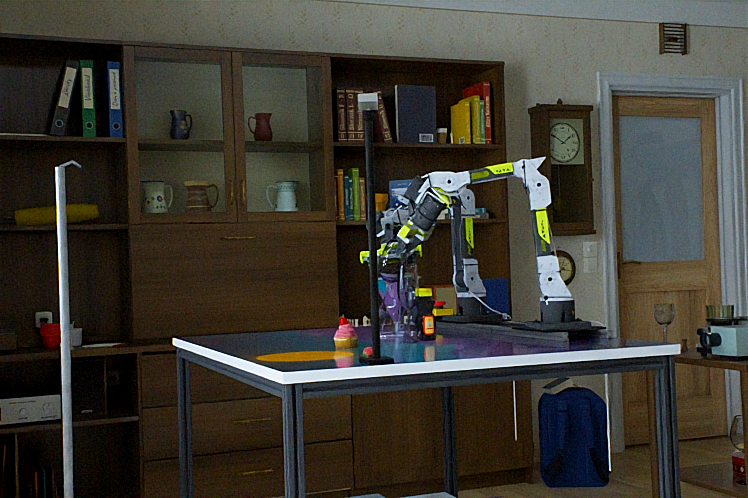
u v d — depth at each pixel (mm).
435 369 2195
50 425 3908
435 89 5035
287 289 4396
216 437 4124
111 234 4421
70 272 4353
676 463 2432
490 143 4875
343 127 4586
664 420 2427
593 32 5410
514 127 5216
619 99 5580
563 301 2727
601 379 5388
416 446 4461
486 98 4871
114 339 4293
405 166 4964
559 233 5138
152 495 4024
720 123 5801
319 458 4291
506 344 2566
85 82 4140
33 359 3872
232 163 4315
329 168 4482
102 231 4372
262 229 4358
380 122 4650
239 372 2496
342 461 4330
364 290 4868
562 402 4614
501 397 4629
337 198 4560
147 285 4168
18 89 4290
